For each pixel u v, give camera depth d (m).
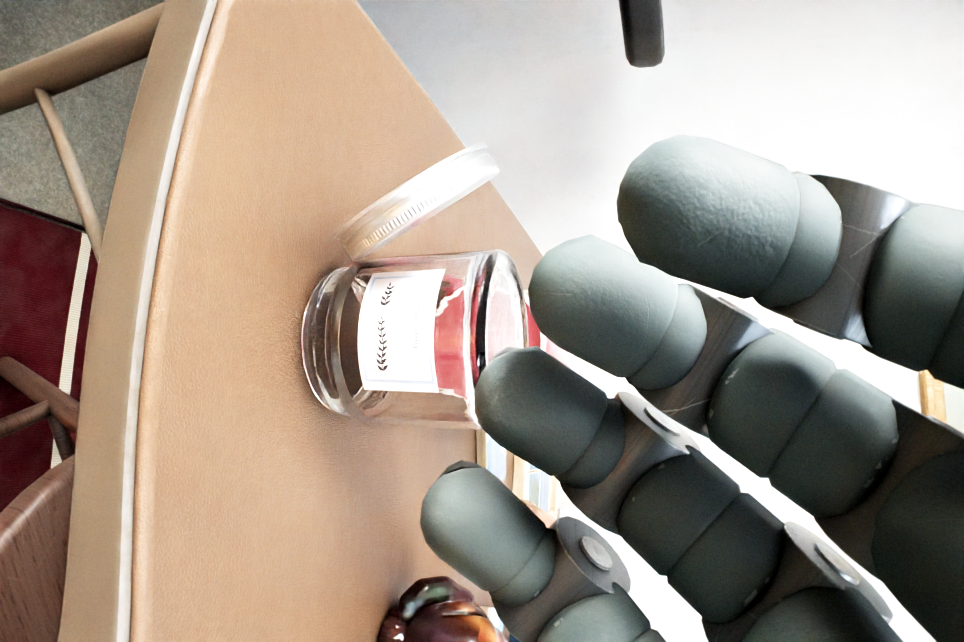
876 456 0.051
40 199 0.677
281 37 0.203
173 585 0.144
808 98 0.850
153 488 0.142
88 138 0.750
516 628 0.078
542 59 1.028
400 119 0.314
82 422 0.146
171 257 0.154
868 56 0.826
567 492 0.084
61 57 0.242
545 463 0.081
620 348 0.067
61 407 0.515
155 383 0.147
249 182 0.189
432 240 0.359
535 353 0.083
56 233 0.697
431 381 0.198
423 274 0.208
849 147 0.813
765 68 0.884
